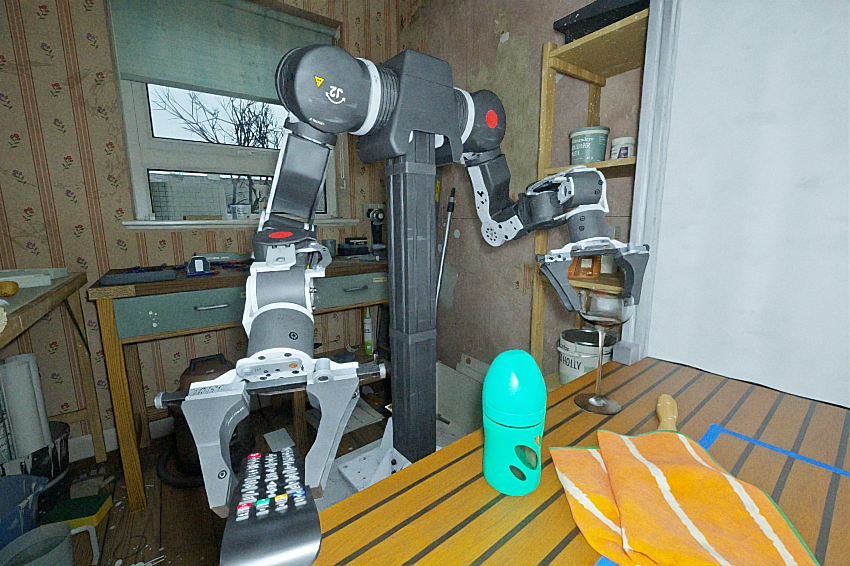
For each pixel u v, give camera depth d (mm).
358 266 1581
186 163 1788
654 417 534
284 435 1621
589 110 1187
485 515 360
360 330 2243
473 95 636
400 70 525
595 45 947
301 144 492
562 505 372
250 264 1609
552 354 1460
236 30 1734
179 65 1625
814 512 360
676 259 713
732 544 302
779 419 526
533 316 1155
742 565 280
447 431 889
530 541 330
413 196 599
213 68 1699
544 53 1029
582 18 919
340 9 1924
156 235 1594
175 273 1222
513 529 343
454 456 450
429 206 619
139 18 1529
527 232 695
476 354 1838
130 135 1653
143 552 1097
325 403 282
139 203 1703
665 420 503
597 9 887
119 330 1155
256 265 358
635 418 532
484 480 408
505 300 1639
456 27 1717
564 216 612
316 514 197
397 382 665
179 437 1425
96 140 1443
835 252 547
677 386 632
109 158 1472
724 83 630
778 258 601
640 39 917
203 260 1345
